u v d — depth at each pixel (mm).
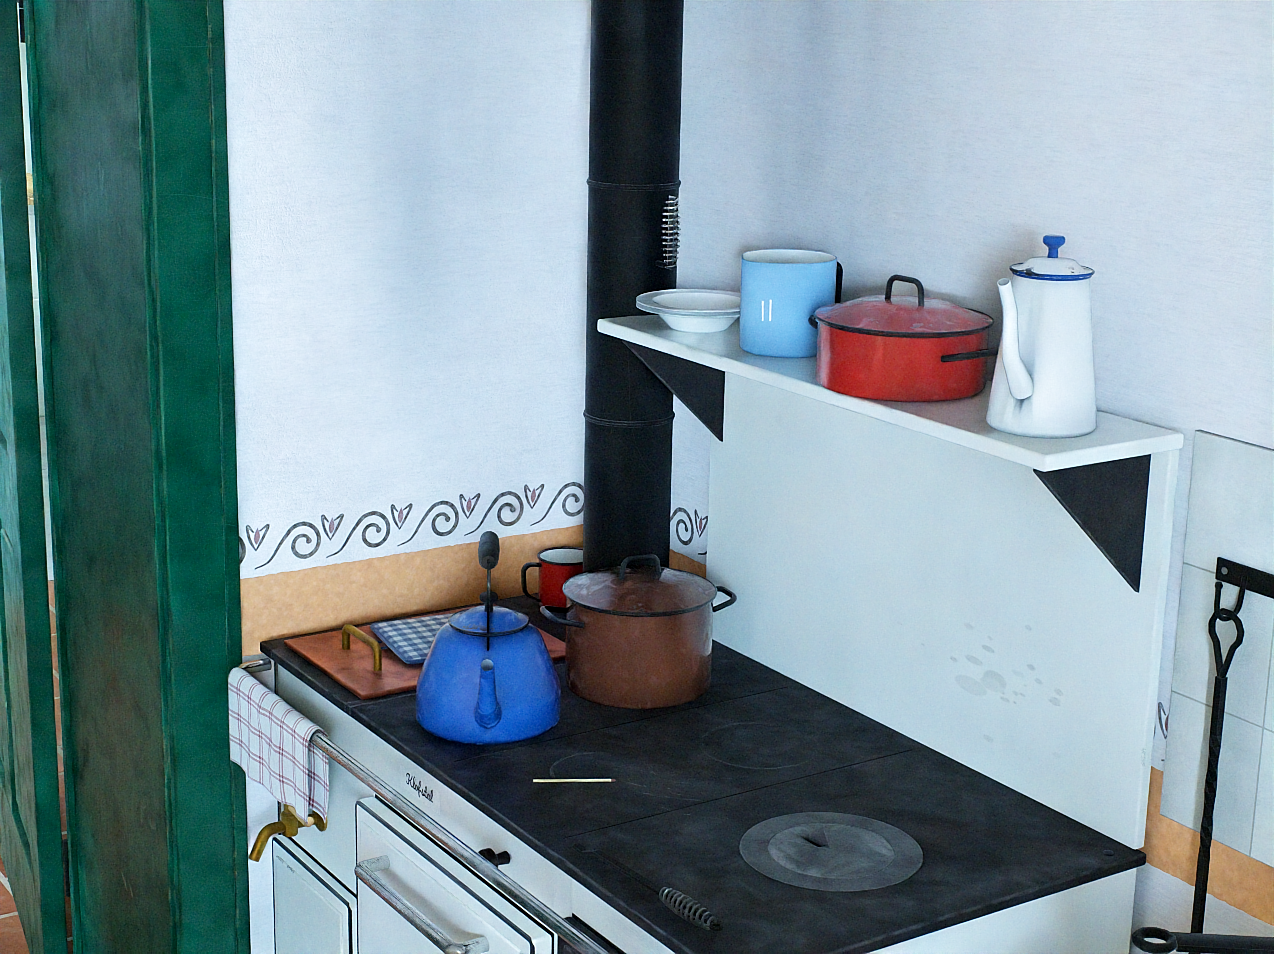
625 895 2207
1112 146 2291
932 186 2549
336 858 2871
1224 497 2207
